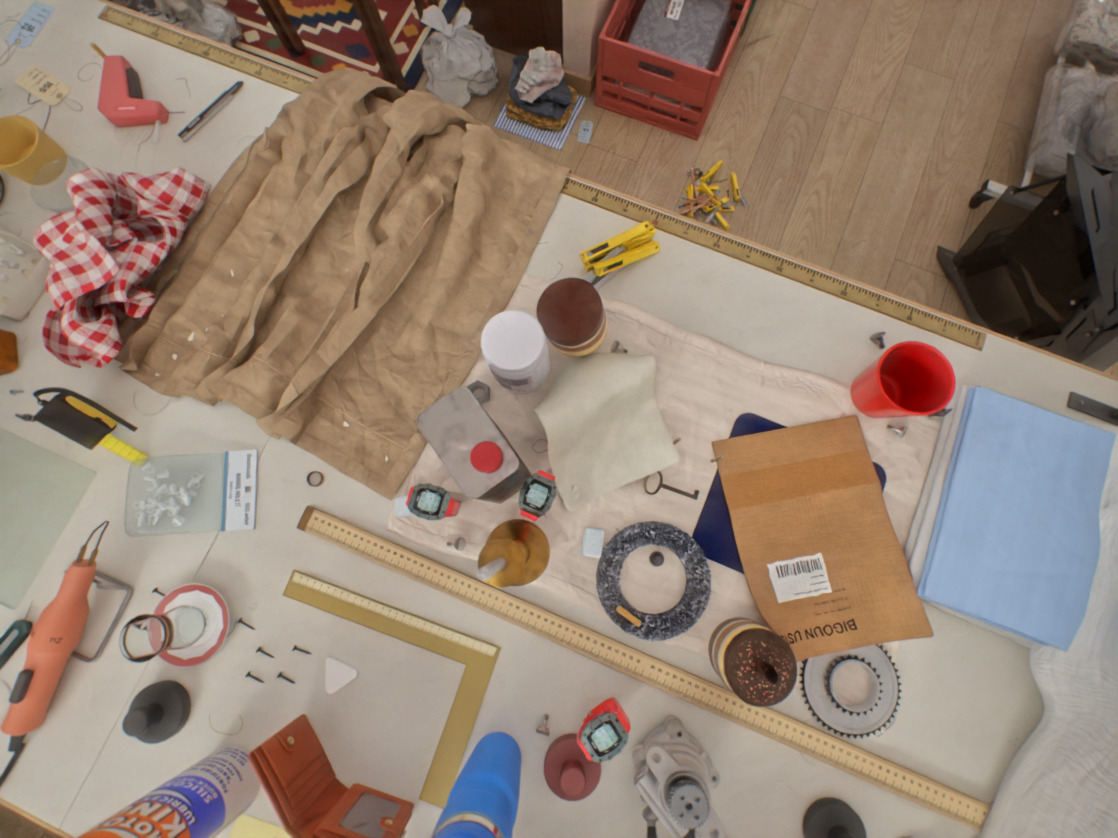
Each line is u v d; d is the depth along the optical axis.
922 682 0.651
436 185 0.748
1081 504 0.634
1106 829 0.488
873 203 1.769
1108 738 0.530
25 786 0.640
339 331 0.683
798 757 0.637
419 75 1.886
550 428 0.640
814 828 0.607
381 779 0.637
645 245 0.750
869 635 0.652
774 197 1.777
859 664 0.655
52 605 0.617
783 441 0.705
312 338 0.732
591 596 0.674
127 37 0.850
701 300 0.752
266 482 0.708
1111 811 0.490
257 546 0.692
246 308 0.727
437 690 0.656
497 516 0.695
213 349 0.715
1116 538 0.613
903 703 0.647
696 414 0.719
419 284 0.757
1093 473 0.642
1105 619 0.594
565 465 0.685
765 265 0.759
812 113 1.838
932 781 0.622
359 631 0.670
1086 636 0.600
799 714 0.646
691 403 0.722
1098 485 0.639
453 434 0.524
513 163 0.781
